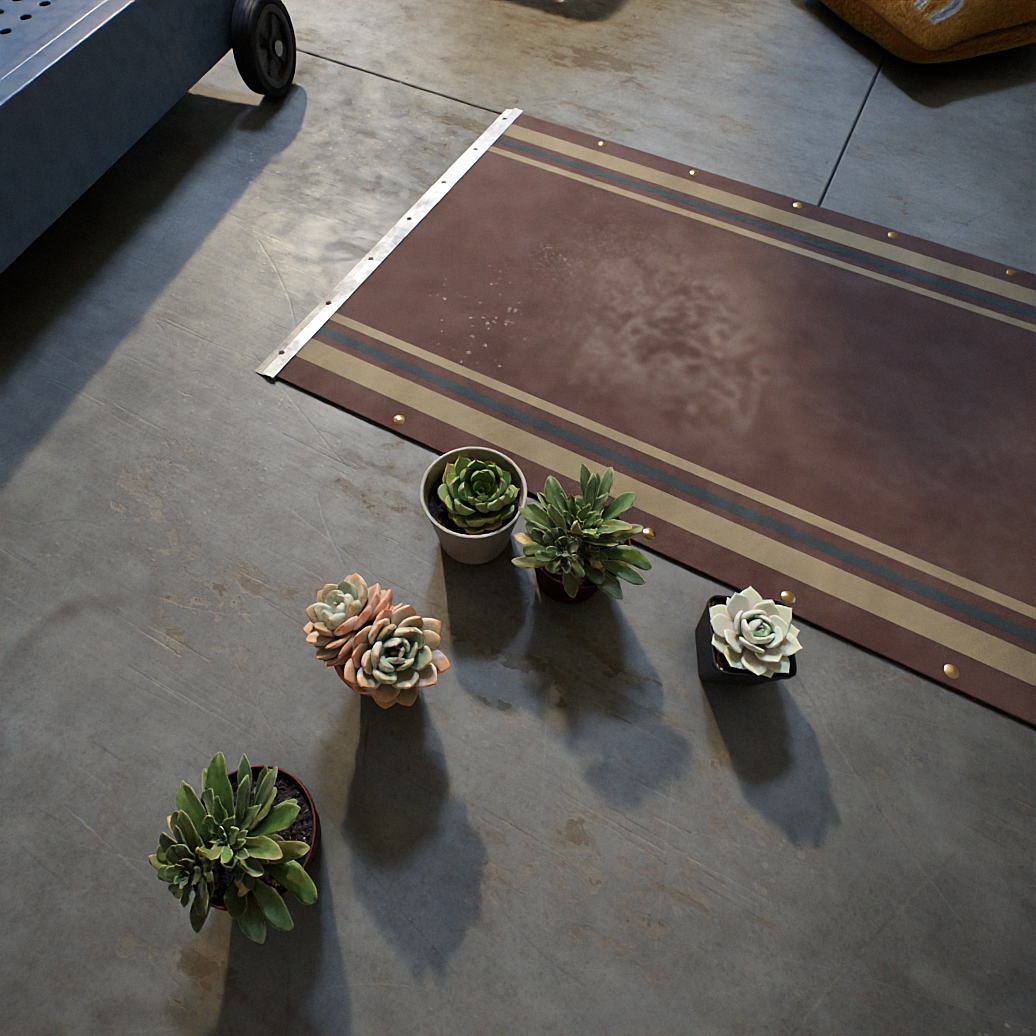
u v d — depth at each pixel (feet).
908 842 1.515
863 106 3.148
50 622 1.751
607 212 2.661
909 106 3.137
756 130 3.011
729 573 1.843
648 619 1.783
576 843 1.502
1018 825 1.537
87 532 1.890
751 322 2.353
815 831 1.523
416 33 3.418
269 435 2.078
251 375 2.204
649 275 2.472
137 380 2.184
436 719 1.639
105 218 2.609
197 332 2.301
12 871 1.456
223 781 1.262
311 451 2.049
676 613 1.793
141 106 2.454
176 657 1.708
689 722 1.645
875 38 3.313
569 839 1.506
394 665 1.372
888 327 2.352
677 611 1.797
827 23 3.554
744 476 2.012
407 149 2.886
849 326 2.351
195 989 1.354
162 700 1.651
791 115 3.081
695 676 1.705
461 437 2.069
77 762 1.573
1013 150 2.963
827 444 2.080
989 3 3.019
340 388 2.163
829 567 1.857
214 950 1.388
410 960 1.385
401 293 2.399
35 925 1.405
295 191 2.719
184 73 2.617
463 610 1.788
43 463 2.009
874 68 3.317
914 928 1.429
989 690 1.686
